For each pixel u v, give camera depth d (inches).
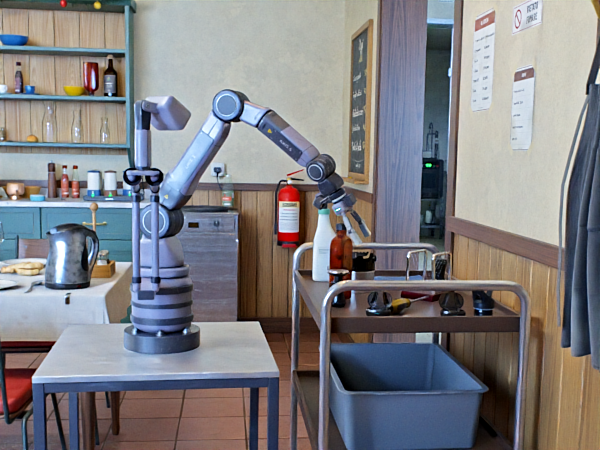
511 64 85.76
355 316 74.18
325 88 209.65
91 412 108.55
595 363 60.59
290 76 208.27
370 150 169.63
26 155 203.65
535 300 78.84
